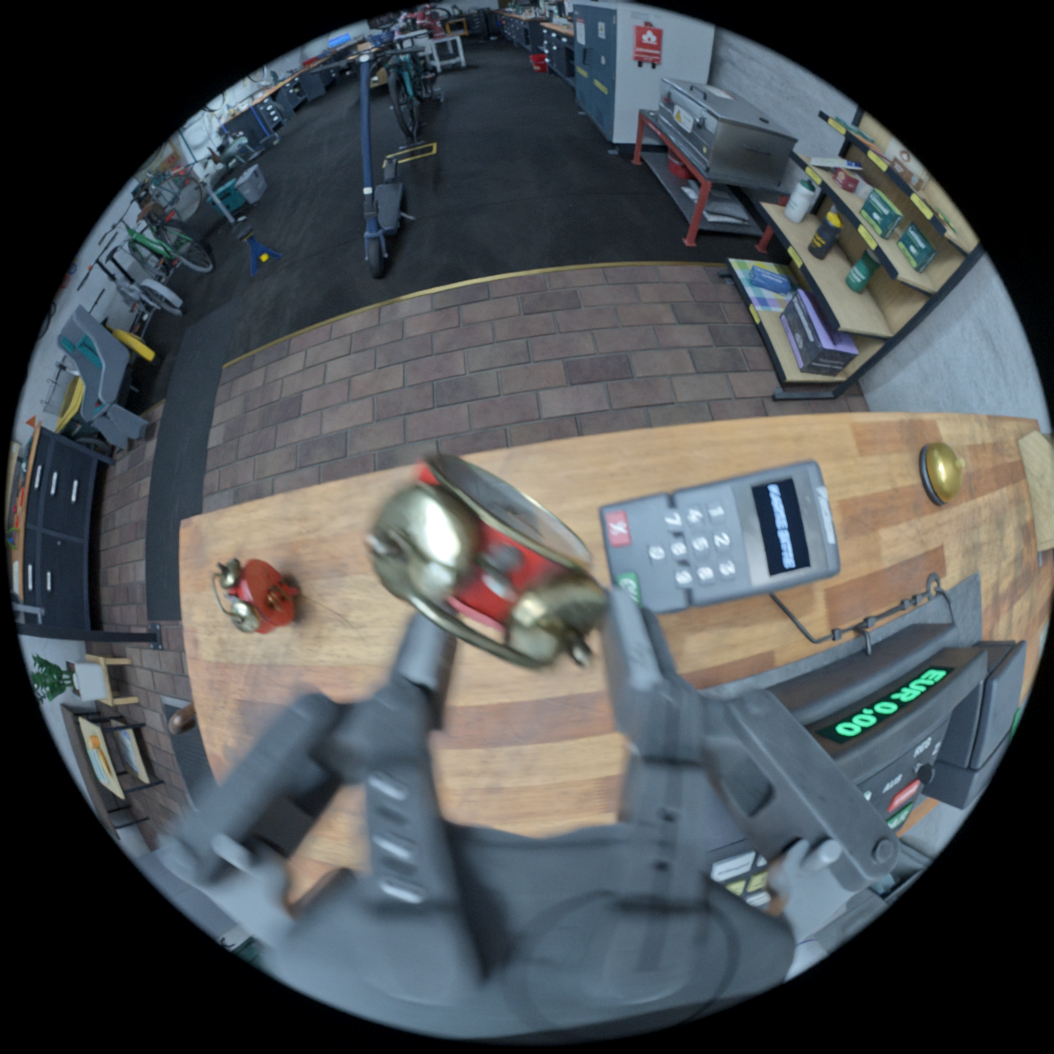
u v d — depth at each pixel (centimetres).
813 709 22.6
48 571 87.9
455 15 273.1
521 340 146.2
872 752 15.5
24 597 62.2
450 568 9.0
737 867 20.6
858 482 33.6
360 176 185.8
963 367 67.4
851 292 88.5
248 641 34.8
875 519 32.7
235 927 83.6
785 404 134.1
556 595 9.5
